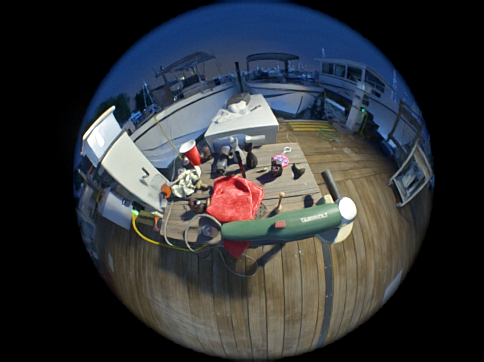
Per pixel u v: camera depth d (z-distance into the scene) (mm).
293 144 479
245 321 347
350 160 1137
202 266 685
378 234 529
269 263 677
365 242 555
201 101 1650
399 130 813
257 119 721
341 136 1447
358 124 1364
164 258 699
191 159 429
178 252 754
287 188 353
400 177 575
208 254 747
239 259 719
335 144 1349
